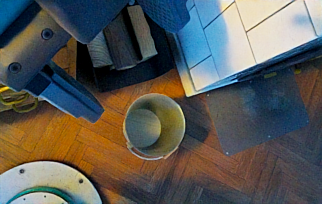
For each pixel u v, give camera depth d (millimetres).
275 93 1605
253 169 1508
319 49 948
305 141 1621
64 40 114
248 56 936
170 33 1410
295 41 745
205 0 1073
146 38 1316
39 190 1127
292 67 1664
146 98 1194
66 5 84
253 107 1555
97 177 1290
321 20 661
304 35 715
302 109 1641
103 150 1313
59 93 134
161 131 1372
